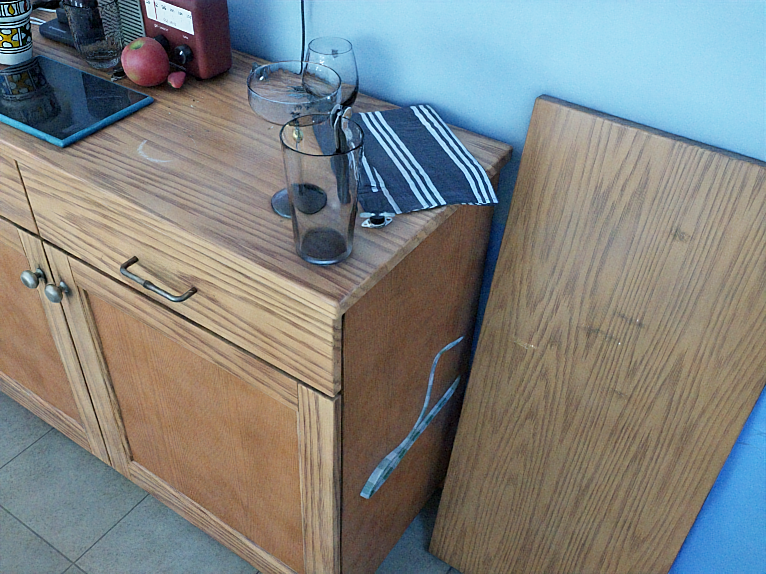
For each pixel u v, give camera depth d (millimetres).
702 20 873
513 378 1231
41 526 1553
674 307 1029
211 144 1051
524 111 1063
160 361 1176
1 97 1106
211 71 1181
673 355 1059
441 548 1507
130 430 1397
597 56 964
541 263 1114
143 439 1385
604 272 1064
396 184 978
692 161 938
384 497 1270
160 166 1003
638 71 945
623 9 916
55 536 1537
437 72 1110
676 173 954
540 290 1134
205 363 1097
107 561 1500
